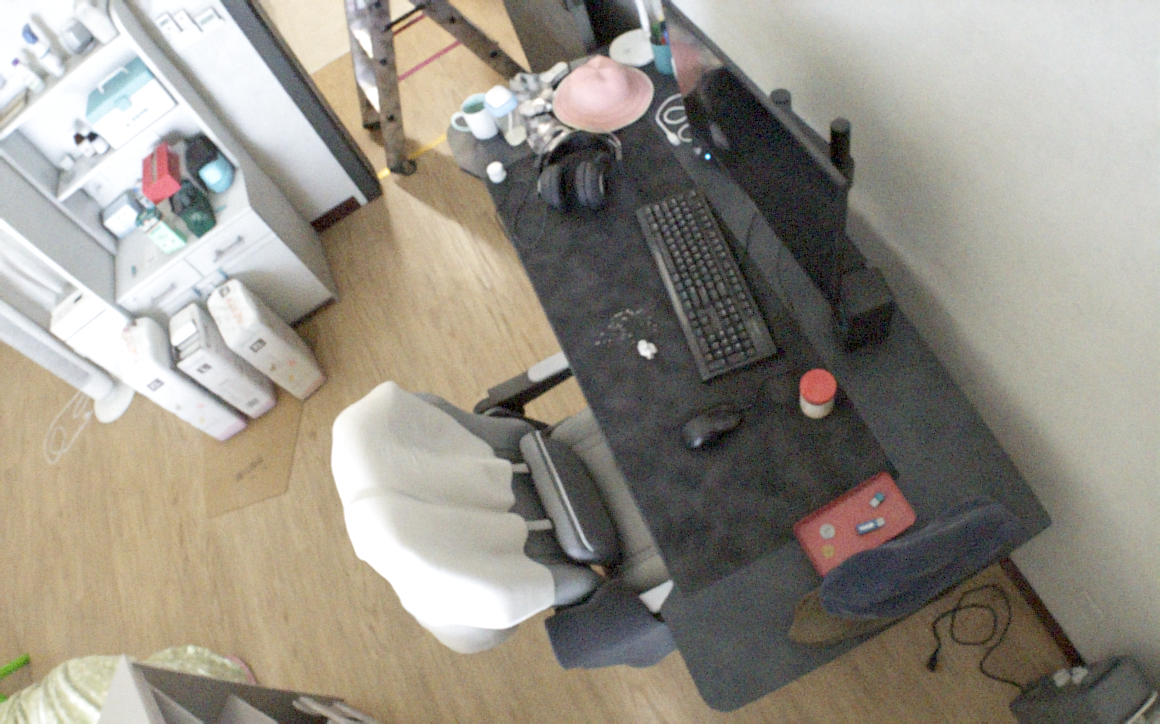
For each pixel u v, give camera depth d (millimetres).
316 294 2616
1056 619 1513
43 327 2461
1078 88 736
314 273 2562
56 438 2828
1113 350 919
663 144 1661
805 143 941
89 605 2335
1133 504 1027
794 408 1270
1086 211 839
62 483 2681
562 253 1575
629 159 1664
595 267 1534
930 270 1339
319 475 2357
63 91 1937
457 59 3317
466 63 3280
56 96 1934
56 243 1954
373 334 2595
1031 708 1264
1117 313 874
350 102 3382
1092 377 1000
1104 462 1065
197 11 2024
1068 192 855
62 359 2504
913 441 1185
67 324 2341
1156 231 730
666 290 1447
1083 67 710
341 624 2071
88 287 2039
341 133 2704
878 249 1505
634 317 1448
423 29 3545
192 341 2236
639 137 1692
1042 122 832
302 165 2677
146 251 2248
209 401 2350
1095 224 834
